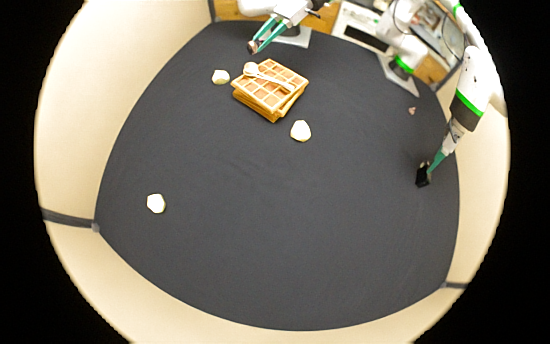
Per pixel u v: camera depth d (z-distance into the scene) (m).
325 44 0.620
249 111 0.440
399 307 0.189
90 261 0.106
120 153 0.370
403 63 0.496
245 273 0.280
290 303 0.248
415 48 0.380
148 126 0.412
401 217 0.332
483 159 0.201
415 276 0.237
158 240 0.288
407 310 0.158
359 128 0.437
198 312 0.208
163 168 0.364
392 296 0.222
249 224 0.328
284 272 0.285
